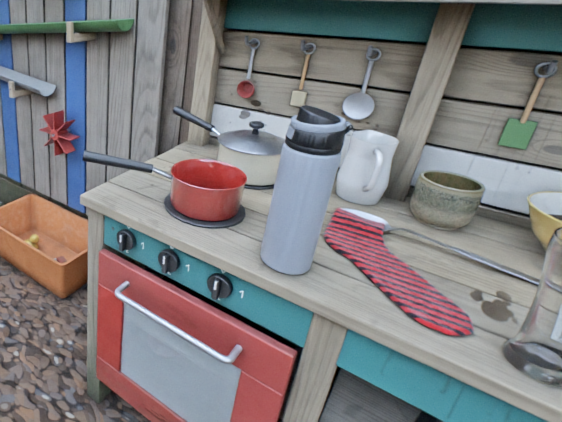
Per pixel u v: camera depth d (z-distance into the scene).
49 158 1.661
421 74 0.753
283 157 0.578
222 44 1.007
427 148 0.808
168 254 0.742
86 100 1.427
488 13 0.698
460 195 0.692
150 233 0.749
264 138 0.886
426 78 0.750
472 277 0.615
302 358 0.632
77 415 1.060
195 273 0.732
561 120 0.677
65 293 1.440
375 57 0.823
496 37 0.700
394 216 0.778
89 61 1.352
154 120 1.241
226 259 0.655
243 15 0.975
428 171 0.763
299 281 0.607
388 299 0.572
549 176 0.705
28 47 1.554
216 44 1.011
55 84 1.499
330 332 0.589
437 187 0.711
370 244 0.681
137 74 1.235
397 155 0.814
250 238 0.709
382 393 0.739
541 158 0.705
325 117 0.532
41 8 1.434
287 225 0.591
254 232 0.727
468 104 0.749
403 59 0.794
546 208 0.686
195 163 0.841
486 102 0.761
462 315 0.534
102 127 1.399
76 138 1.436
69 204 1.649
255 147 0.861
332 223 0.736
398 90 0.836
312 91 0.920
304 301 0.582
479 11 0.705
